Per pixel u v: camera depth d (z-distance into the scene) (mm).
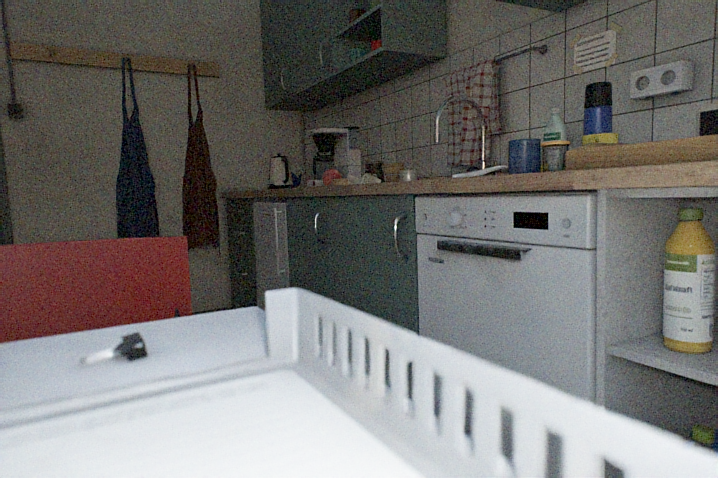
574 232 1023
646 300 1064
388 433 289
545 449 1140
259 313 610
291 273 2471
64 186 3039
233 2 3442
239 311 624
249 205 3008
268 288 2808
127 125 3046
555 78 1760
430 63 2367
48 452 282
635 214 1027
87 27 3045
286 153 3693
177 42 3288
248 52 3512
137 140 3154
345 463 257
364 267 1810
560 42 1733
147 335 531
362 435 286
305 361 405
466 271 1328
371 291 1778
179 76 3307
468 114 2030
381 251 1697
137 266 1090
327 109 3361
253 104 3552
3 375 427
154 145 3261
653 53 1465
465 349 1356
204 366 427
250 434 292
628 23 1524
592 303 1015
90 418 322
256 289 3020
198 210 3325
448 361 244
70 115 3031
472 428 1357
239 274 3170
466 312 1341
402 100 2585
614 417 170
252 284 3079
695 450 148
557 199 1053
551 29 1762
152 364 438
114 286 1087
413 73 2484
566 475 186
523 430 204
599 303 1008
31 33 2918
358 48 2468
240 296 3347
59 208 3035
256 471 253
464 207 1310
